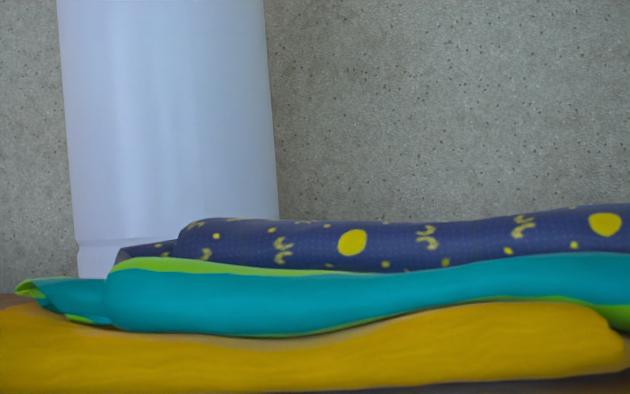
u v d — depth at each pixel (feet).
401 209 1.918
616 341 0.875
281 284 0.977
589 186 1.793
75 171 1.610
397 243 1.064
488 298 0.941
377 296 0.945
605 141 1.781
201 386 0.927
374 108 1.930
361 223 1.092
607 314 0.927
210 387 0.927
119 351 0.949
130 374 0.936
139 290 1.002
